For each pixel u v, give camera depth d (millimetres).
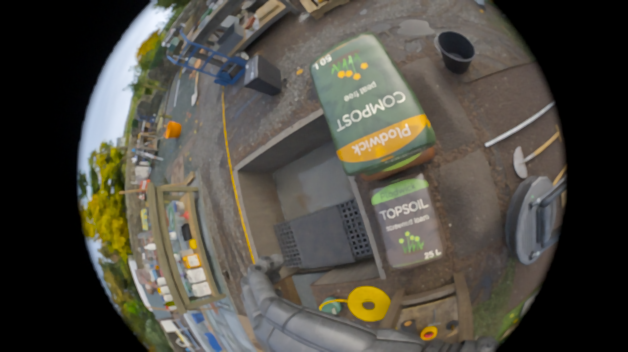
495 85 797
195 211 2366
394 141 689
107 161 9076
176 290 1562
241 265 1988
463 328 398
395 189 976
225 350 2624
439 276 993
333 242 1680
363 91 742
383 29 1221
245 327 2011
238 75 2109
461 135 944
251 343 1980
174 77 4933
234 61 1860
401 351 54
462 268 913
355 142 761
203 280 2177
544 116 469
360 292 1264
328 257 1692
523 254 461
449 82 993
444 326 745
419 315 856
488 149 869
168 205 3689
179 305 1470
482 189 823
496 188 830
